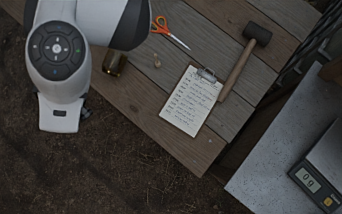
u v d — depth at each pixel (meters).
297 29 1.083
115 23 0.401
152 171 1.789
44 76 0.335
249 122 1.828
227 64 1.065
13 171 1.805
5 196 1.780
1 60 1.939
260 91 1.045
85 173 1.795
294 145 0.961
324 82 0.995
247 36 1.047
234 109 1.037
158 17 1.095
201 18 1.099
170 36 1.084
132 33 0.411
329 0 1.959
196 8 1.106
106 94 1.056
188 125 1.026
